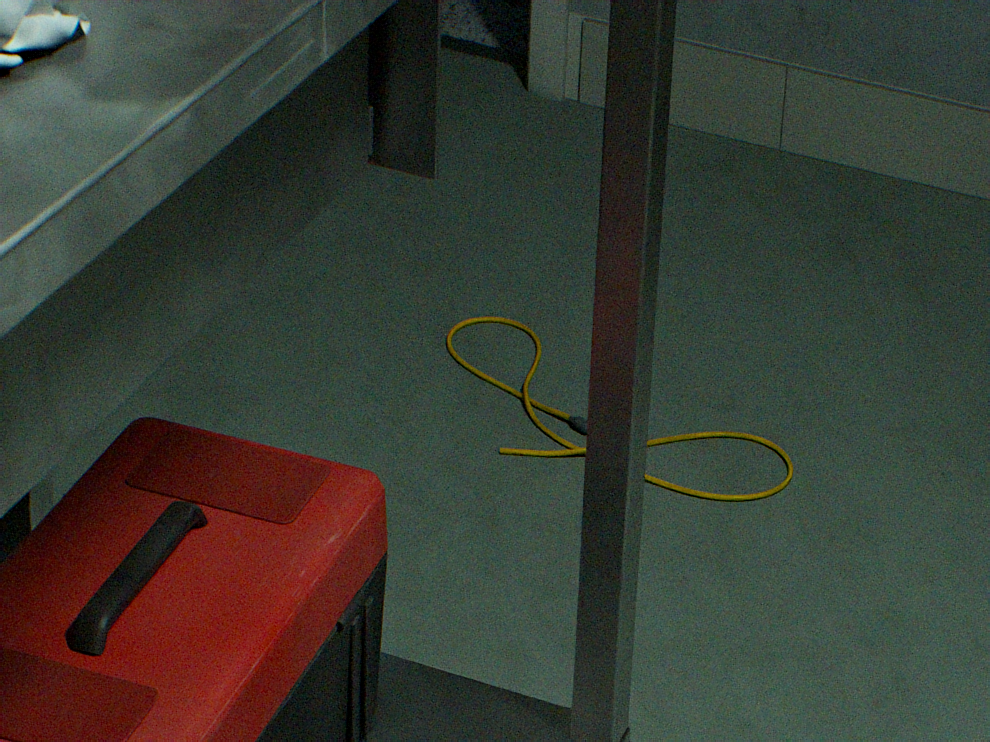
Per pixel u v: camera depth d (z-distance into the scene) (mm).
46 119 986
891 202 3247
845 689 2415
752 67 3303
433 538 2561
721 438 2758
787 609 2512
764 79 3304
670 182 3242
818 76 3277
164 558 1739
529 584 2511
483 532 2577
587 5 3349
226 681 1663
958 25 3192
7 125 979
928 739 2364
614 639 1908
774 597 2527
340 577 1814
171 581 1743
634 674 2407
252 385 2767
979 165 3257
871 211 3222
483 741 1952
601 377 1812
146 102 1005
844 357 2920
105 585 1698
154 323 1228
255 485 1841
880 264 3110
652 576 2539
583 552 1883
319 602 1782
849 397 2849
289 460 1871
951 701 2414
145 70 1029
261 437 2685
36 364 1130
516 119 3353
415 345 2863
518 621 2460
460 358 2837
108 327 1186
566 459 2699
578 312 2954
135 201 992
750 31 3289
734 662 2435
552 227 3117
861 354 2929
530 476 2667
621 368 1803
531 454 2695
